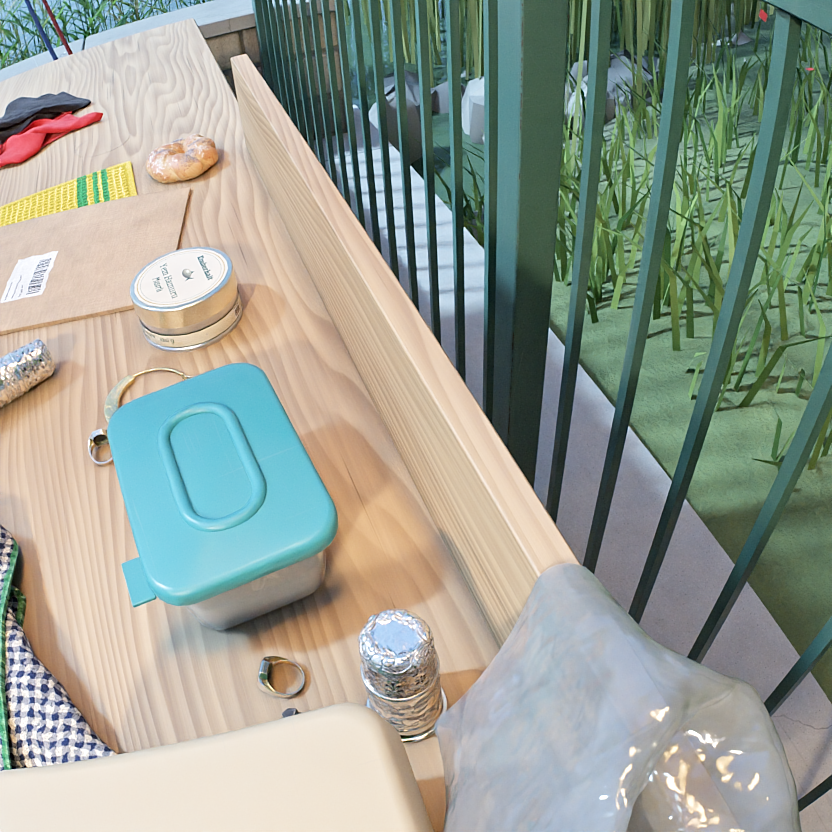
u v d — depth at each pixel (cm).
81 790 24.3
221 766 25.3
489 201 103.1
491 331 120.4
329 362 58.7
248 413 45.2
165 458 42.5
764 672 120.5
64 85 115.3
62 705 37.0
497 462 35.1
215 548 38.4
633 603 97.1
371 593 44.2
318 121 195.8
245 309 64.0
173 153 82.6
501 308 105.0
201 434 44.2
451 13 93.5
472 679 40.1
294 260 68.8
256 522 39.5
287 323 62.3
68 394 57.8
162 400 46.4
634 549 141.1
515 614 35.8
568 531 145.0
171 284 59.7
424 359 40.3
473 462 35.3
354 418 54.3
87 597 44.4
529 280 98.4
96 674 40.6
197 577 37.2
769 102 47.6
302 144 59.7
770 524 64.2
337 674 40.6
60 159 91.1
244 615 42.5
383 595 44.1
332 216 51.1
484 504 35.2
